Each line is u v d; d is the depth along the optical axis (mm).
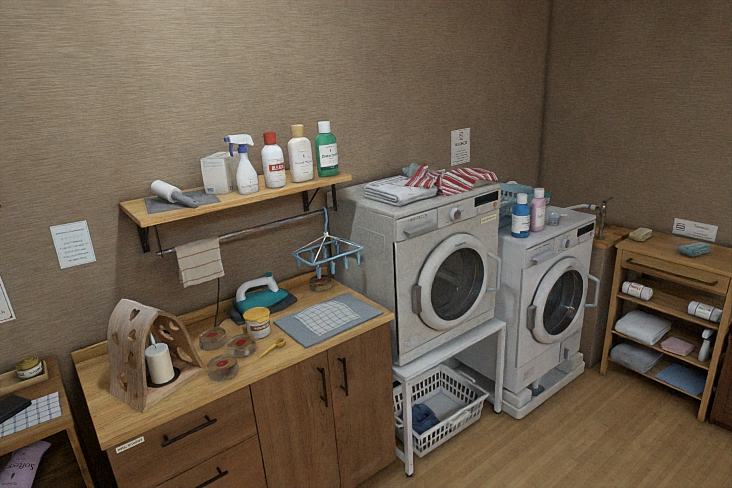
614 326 2699
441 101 2448
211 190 1672
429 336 2089
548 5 2769
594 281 2659
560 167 3006
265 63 1838
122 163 1624
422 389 2624
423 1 2218
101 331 1722
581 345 2836
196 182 1793
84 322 1680
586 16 2641
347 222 2058
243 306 1871
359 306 1934
